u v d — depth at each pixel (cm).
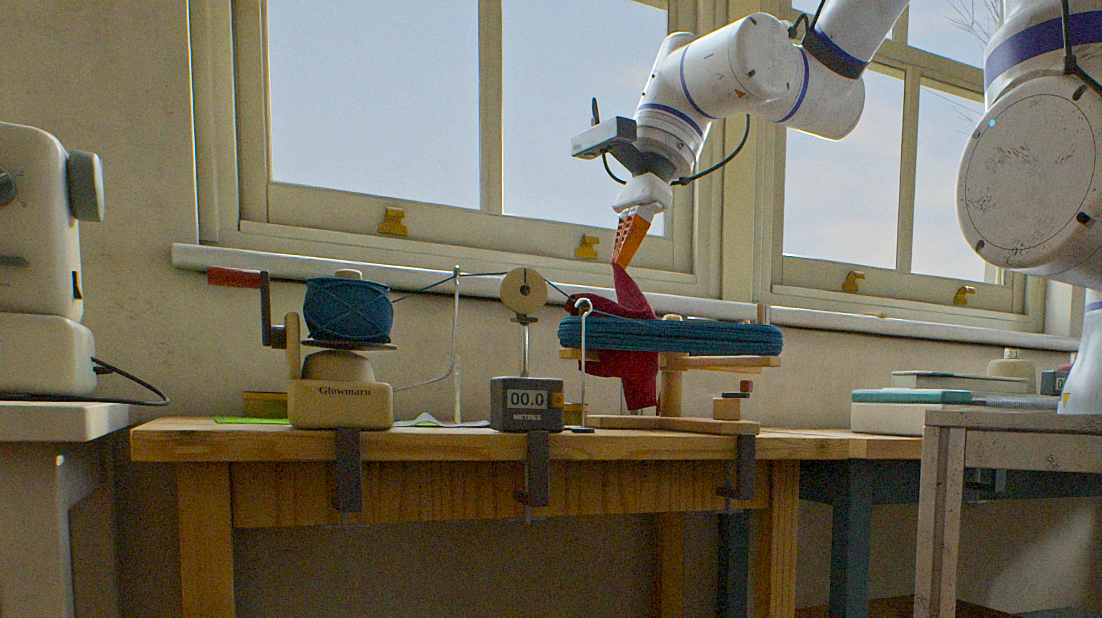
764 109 116.8
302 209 138.3
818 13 113.8
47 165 87.1
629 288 117.3
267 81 134.7
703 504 120.2
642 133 118.1
